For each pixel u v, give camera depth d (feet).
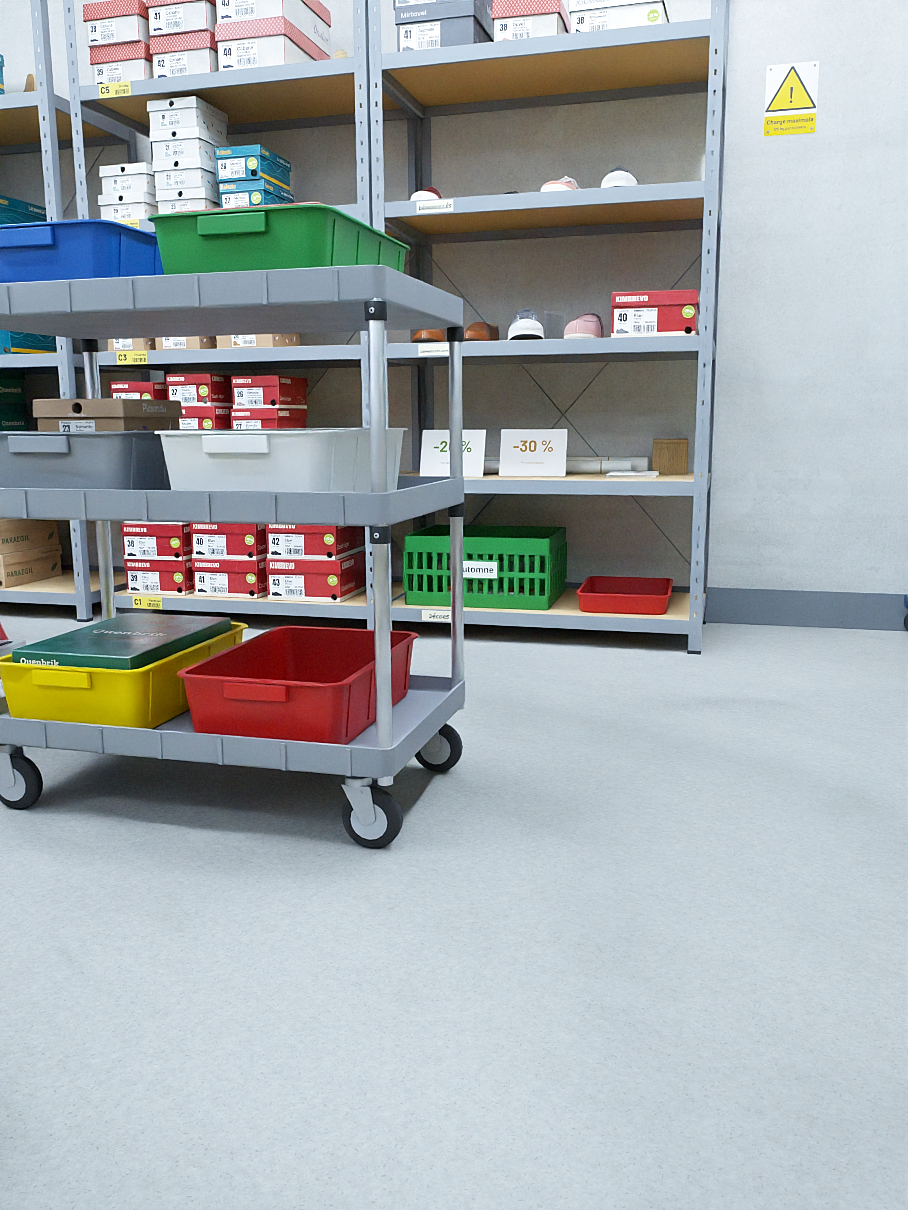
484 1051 3.622
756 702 8.034
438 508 5.713
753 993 3.975
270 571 10.800
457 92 10.492
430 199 9.591
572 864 5.137
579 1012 3.856
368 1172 3.044
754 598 10.996
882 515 10.526
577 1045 3.653
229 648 6.036
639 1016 3.827
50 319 5.409
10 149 12.353
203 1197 2.950
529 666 9.257
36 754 6.902
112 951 4.326
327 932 4.473
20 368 12.857
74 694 5.653
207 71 10.058
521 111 10.765
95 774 6.502
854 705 7.930
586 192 9.207
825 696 8.192
